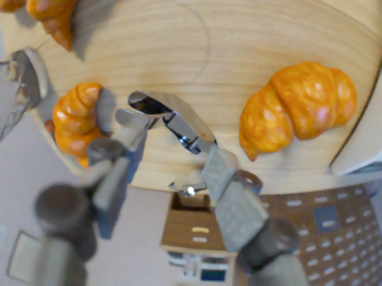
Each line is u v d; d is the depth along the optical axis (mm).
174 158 198
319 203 1168
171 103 124
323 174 187
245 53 103
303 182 205
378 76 69
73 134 133
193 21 92
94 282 951
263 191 231
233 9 81
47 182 898
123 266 1166
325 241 850
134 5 84
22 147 666
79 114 126
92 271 1053
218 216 53
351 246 673
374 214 756
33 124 771
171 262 1067
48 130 176
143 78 128
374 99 78
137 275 1102
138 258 1255
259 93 104
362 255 520
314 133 83
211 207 1377
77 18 86
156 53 112
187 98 138
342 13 53
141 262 1222
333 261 664
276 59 101
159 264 1214
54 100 155
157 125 119
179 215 1247
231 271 1110
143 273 1126
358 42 62
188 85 129
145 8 86
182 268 1179
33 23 76
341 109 72
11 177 538
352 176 184
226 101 135
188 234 1108
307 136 88
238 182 52
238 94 128
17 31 74
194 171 200
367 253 494
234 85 123
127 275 1090
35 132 795
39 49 102
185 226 1165
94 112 153
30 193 698
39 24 80
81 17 86
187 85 129
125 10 86
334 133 134
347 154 128
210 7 83
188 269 1169
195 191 197
